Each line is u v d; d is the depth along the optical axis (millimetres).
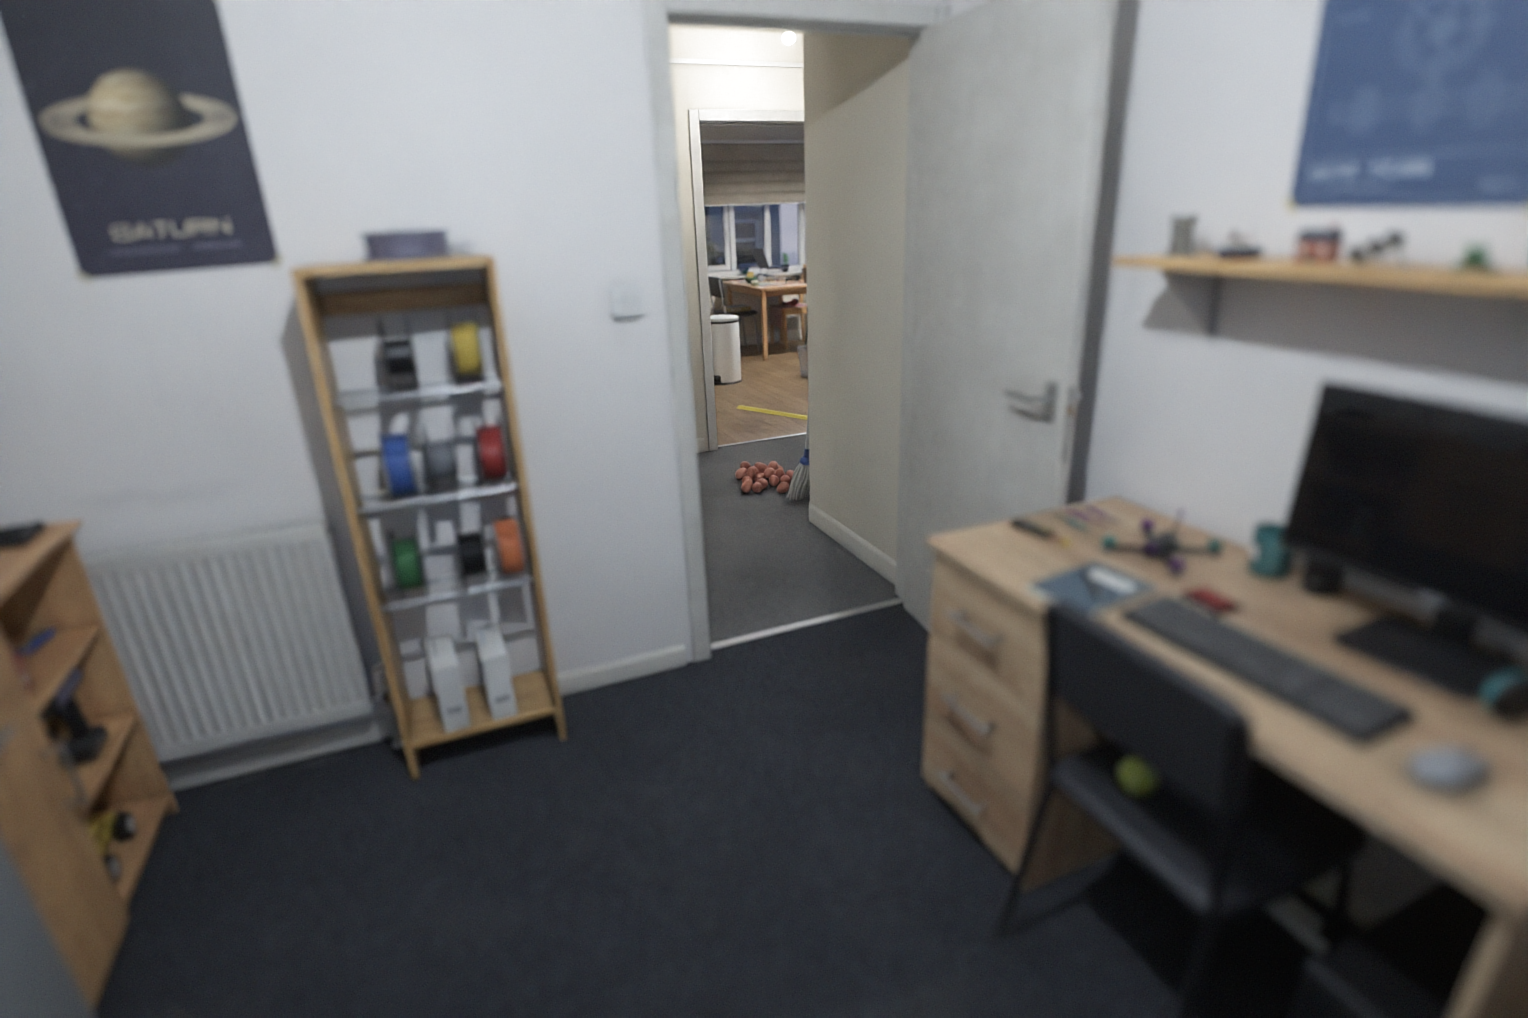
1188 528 1838
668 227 2232
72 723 1788
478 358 1967
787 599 3165
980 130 2127
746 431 5615
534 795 2132
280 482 2061
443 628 2364
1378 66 1340
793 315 9425
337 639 2158
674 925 1722
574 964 1637
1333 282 1479
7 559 1600
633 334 2306
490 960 1651
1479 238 1253
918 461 2761
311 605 2103
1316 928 1602
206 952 1682
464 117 1960
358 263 1825
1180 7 1665
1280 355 1601
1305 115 1469
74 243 1734
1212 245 1699
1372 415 1293
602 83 2059
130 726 1938
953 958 1620
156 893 1838
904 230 2775
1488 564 1162
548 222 2117
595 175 2125
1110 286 1978
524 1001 1560
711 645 2841
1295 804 1374
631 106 2105
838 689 2558
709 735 2356
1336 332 1490
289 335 1962
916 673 2629
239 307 1901
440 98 1927
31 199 1680
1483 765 997
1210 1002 1500
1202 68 1645
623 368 2327
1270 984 1528
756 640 2871
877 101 2789
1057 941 1646
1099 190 1956
